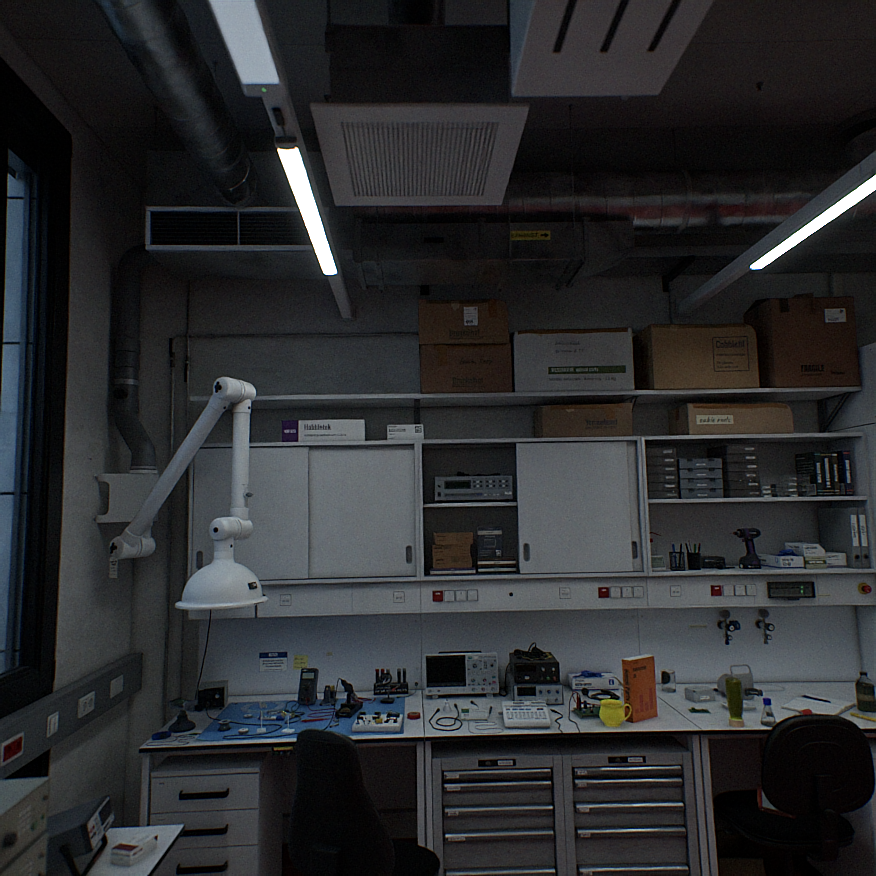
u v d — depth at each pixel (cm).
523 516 365.0
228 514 360.3
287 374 401.4
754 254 322.1
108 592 356.2
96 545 343.4
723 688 353.3
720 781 369.4
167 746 293.5
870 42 299.5
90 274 342.6
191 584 302.1
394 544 363.4
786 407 376.7
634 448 372.6
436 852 294.9
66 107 324.6
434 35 220.1
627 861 299.3
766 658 381.6
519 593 363.1
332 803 234.3
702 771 302.8
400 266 335.2
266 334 400.2
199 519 359.6
